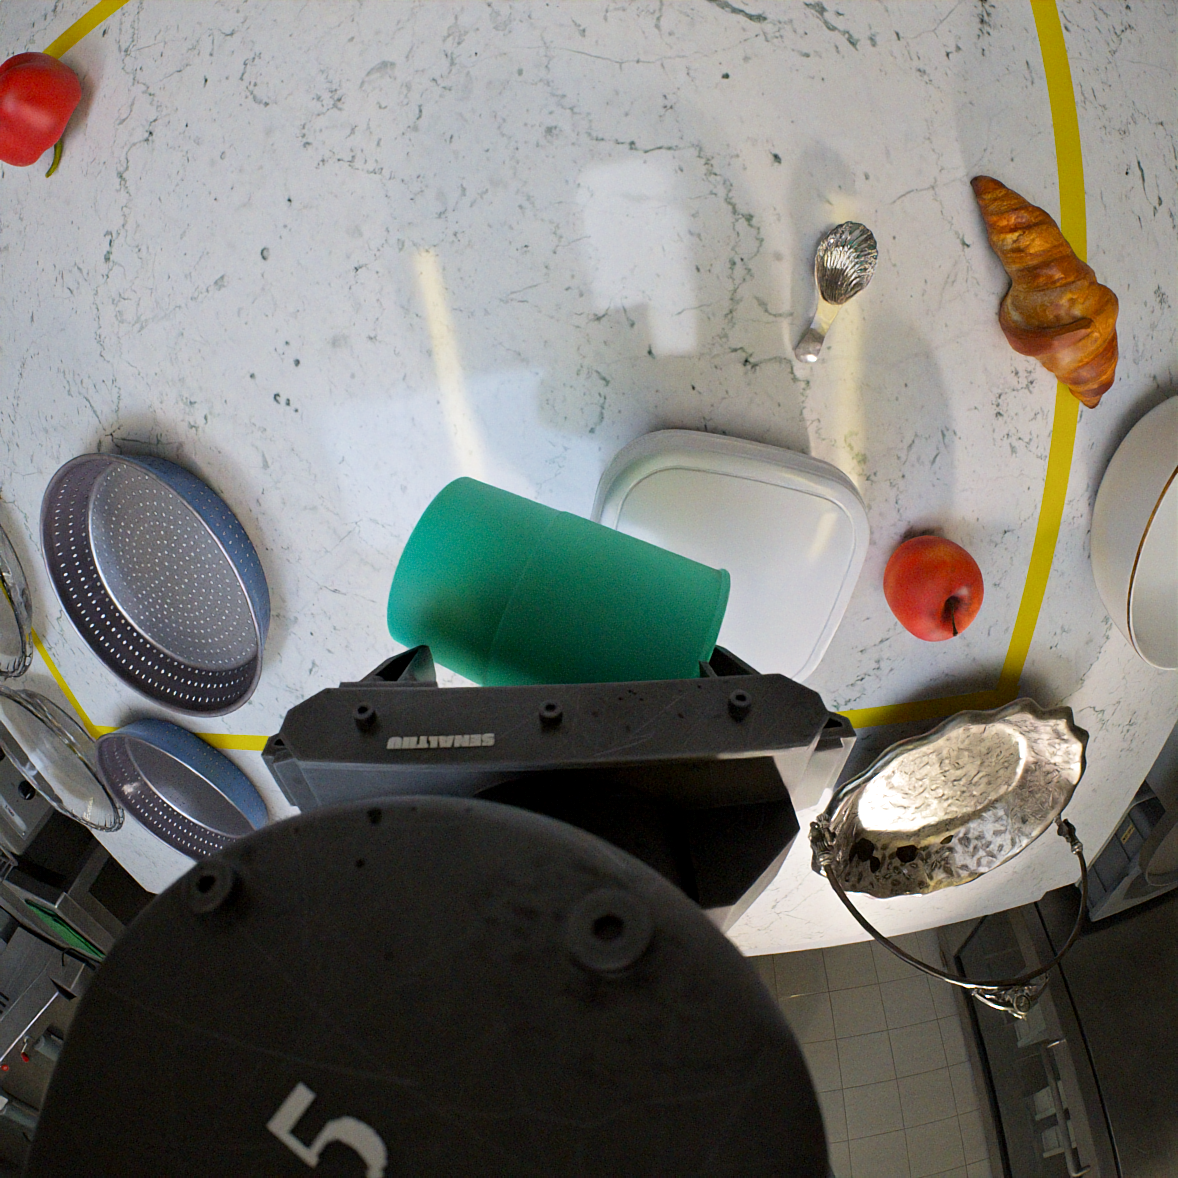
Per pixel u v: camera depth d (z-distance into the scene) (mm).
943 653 391
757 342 297
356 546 382
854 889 459
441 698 116
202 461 356
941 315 274
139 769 568
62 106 189
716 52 216
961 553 305
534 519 185
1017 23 170
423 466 349
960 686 406
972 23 178
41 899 689
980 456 314
